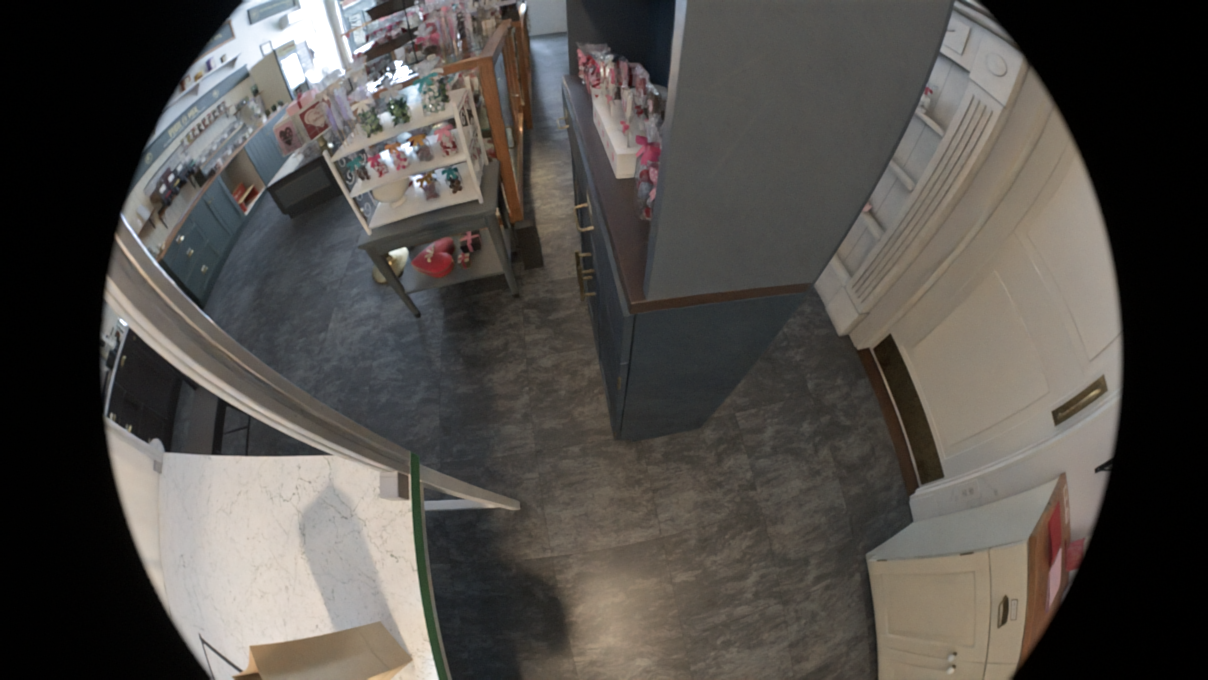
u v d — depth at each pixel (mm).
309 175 1866
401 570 387
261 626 262
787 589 1021
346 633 256
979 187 590
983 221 651
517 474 1241
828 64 194
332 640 224
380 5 537
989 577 371
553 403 1377
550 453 1283
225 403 891
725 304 550
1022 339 575
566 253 1750
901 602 719
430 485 544
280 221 2133
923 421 1148
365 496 434
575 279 1668
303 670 144
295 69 2229
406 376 1416
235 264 1917
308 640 187
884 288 1194
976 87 358
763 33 176
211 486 377
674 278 467
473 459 1261
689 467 1264
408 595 370
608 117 681
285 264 1822
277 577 331
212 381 138
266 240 2016
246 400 175
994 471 660
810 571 1047
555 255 1743
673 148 284
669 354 676
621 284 566
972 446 844
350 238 1885
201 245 1498
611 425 1221
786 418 1351
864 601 948
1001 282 644
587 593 1043
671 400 933
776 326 658
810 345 1520
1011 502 509
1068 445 305
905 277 1108
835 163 306
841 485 1205
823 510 1162
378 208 1104
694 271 460
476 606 993
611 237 571
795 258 465
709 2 154
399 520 423
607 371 1110
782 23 164
